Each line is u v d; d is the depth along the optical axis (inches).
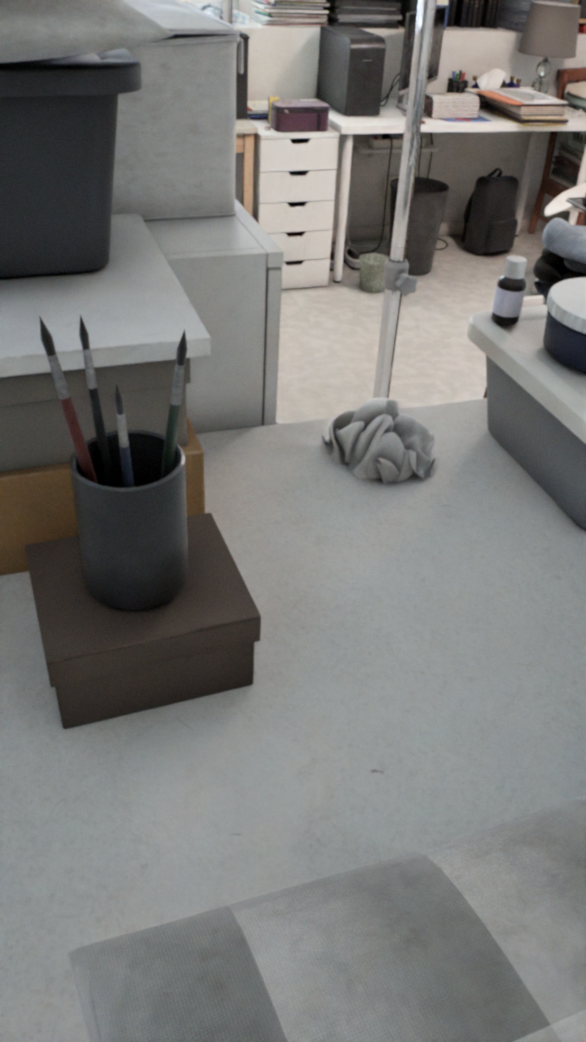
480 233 175.10
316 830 21.60
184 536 23.37
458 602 28.91
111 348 24.96
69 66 24.31
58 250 28.44
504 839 10.25
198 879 20.36
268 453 35.96
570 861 9.75
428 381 130.62
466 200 185.49
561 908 9.13
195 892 20.09
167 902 19.85
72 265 28.95
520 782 23.07
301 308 151.15
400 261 50.67
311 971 8.51
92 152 26.63
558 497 33.42
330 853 21.09
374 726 24.42
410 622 28.00
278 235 150.92
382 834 21.59
